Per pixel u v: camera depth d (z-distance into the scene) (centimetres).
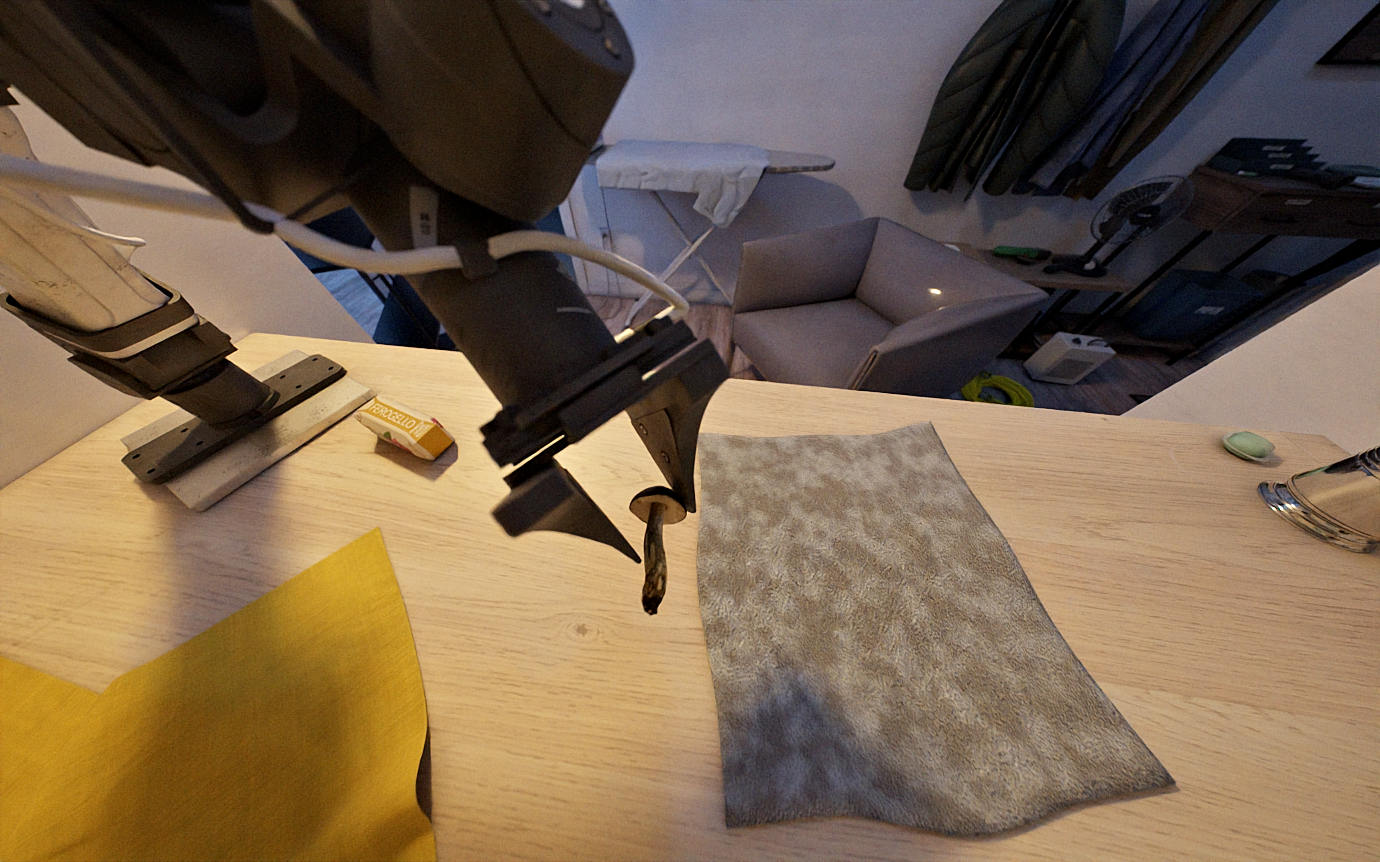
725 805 21.0
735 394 44.9
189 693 24.7
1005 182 140.9
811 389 45.6
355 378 47.0
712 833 20.5
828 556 30.9
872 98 137.7
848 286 136.0
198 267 47.9
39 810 20.3
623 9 128.4
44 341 37.5
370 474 37.0
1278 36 112.8
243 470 35.8
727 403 43.9
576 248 12.4
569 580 29.9
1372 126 125.0
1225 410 48.5
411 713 24.0
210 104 8.6
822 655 26.0
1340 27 109.8
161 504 34.6
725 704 24.0
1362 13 107.3
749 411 43.0
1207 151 136.1
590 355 12.5
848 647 26.4
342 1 7.8
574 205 187.0
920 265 117.8
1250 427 46.2
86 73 8.4
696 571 30.4
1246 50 115.9
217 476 35.3
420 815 20.2
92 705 24.3
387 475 36.9
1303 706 24.3
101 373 29.3
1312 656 26.3
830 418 42.2
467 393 45.1
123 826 20.6
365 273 188.5
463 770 22.3
